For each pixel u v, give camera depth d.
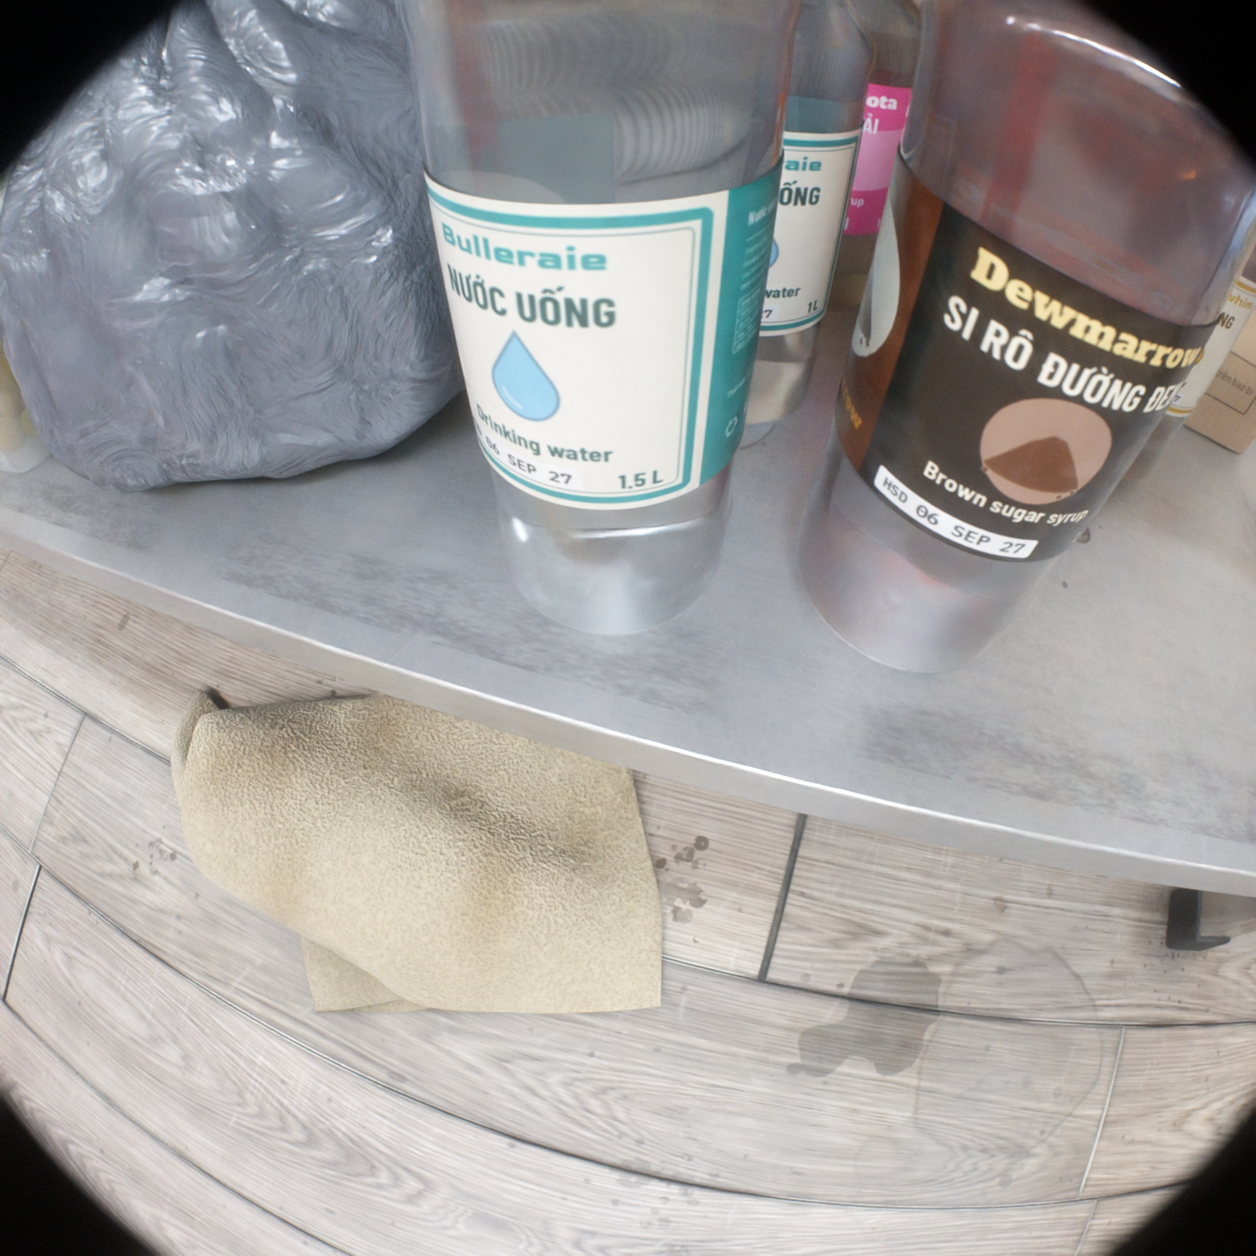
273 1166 0.293
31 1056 0.296
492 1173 0.306
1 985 0.319
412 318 0.231
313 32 0.152
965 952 0.368
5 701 0.442
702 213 0.128
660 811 0.418
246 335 0.216
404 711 0.424
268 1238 0.263
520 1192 0.300
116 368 0.213
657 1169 0.310
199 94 0.142
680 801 0.421
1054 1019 0.339
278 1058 0.332
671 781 0.427
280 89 0.157
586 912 0.370
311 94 0.163
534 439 0.188
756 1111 0.327
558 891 0.368
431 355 0.252
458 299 0.161
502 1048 0.347
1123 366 0.126
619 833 0.406
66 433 0.240
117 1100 0.296
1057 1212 0.265
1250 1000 0.317
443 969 0.338
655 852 0.406
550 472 0.198
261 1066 0.328
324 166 0.177
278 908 0.331
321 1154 0.302
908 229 0.145
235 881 0.330
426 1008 0.349
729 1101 0.331
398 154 0.194
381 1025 0.349
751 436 0.336
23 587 0.503
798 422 0.342
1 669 0.458
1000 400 0.152
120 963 0.349
